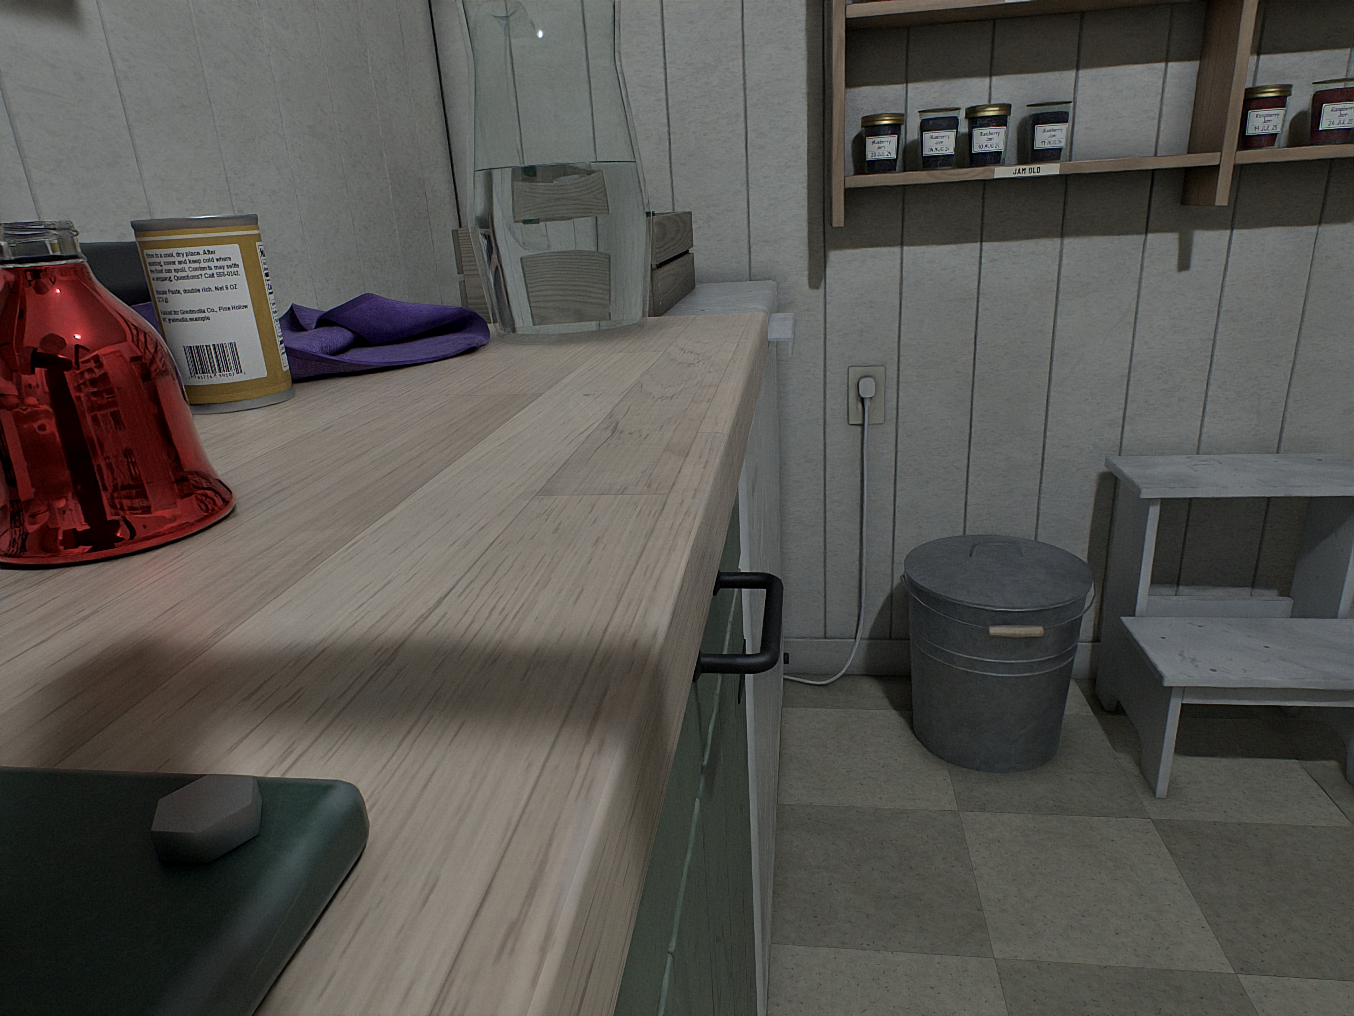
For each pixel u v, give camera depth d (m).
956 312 1.621
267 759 0.144
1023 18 1.445
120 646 0.187
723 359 0.478
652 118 1.576
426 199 1.545
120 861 0.105
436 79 1.587
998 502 1.736
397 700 0.160
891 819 1.461
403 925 0.109
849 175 1.564
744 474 0.803
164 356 0.250
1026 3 1.333
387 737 0.149
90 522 0.234
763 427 1.115
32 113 0.758
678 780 0.367
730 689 0.607
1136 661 1.553
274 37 1.104
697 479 0.275
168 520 0.245
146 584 0.220
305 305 1.167
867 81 1.508
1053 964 1.173
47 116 0.773
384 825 0.127
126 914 0.097
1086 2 1.354
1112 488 1.695
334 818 0.113
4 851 0.108
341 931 0.109
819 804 1.507
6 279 0.228
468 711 0.155
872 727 1.713
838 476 1.761
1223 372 1.594
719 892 0.526
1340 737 1.598
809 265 1.627
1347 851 1.334
